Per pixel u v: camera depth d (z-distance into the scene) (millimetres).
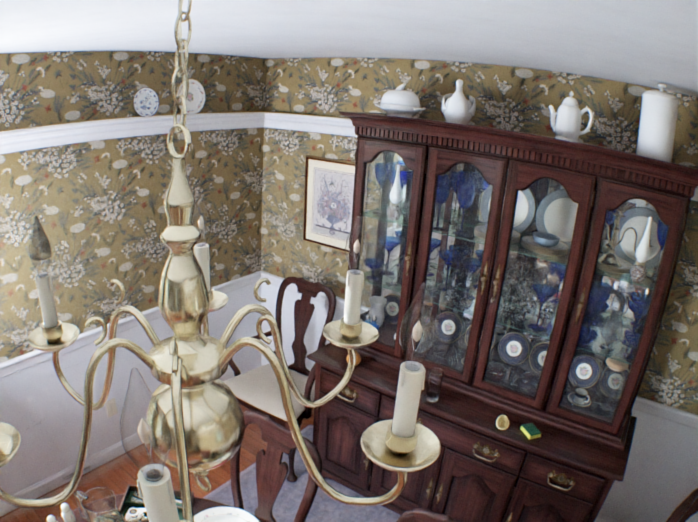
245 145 3063
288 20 1386
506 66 2161
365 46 2027
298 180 3089
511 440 1944
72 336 638
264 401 2708
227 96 2829
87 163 2208
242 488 2643
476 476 2130
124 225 2489
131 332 2689
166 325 2898
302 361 3038
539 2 816
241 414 573
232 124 2892
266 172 3235
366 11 1171
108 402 2637
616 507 2306
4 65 1696
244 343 500
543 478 1913
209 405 531
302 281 2972
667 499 2113
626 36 933
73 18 1121
